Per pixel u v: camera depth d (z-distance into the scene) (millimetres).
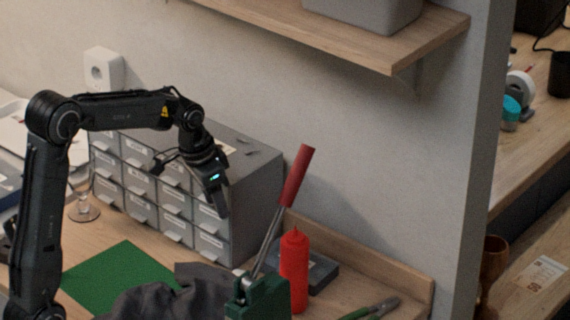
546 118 2789
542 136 2716
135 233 2398
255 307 1907
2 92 2902
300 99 2240
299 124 2271
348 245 2287
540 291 2565
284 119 2294
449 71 1968
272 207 2326
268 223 2336
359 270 2297
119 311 2115
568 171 2870
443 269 2177
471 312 2302
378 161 2171
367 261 2270
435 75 1992
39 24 2719
